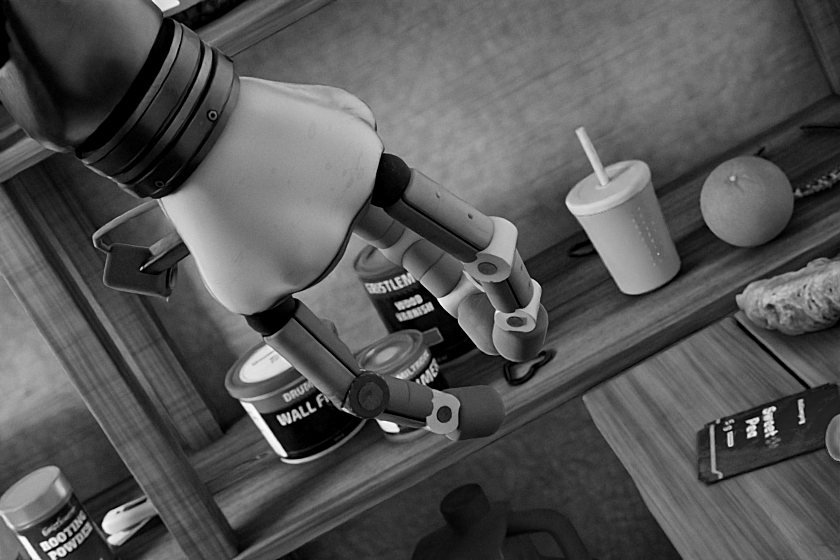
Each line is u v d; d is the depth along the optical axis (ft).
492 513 5.006
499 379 4.564
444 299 2.057
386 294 4.727
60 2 1.600
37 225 4.098
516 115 5.169
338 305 5.267
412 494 5.522
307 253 1.737
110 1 1.634
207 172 1.734
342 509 4.370
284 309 1.847
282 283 1.762
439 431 1.962
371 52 5.028
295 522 4.387
